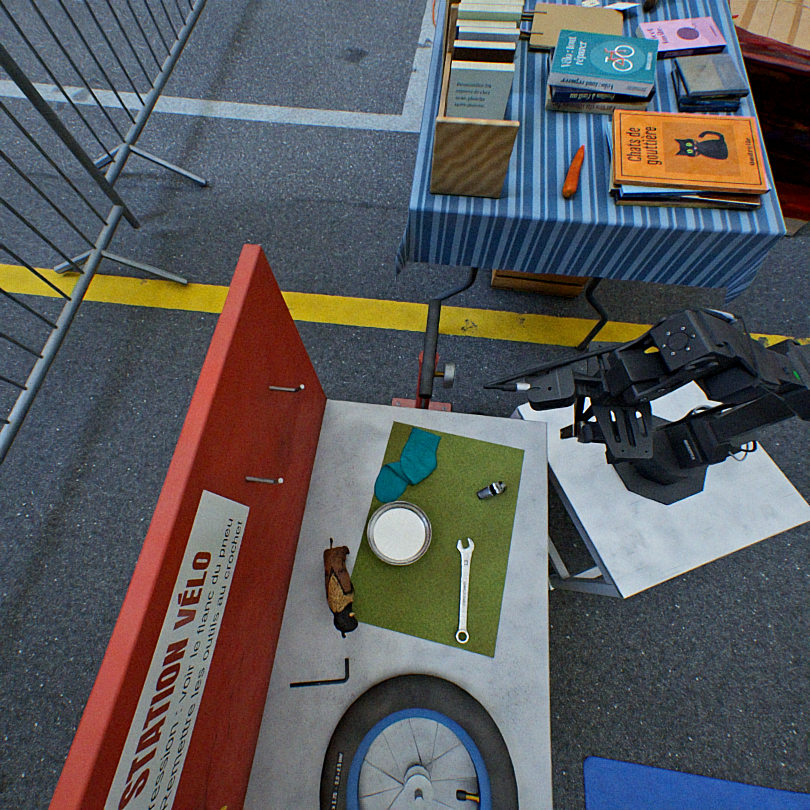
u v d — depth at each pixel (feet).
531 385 1.371
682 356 1.101
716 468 2.921
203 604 1.272
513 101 3.144
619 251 2.904
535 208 2.748
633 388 1.234
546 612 2.214
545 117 3.074
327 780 1.848
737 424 2.187
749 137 2.761
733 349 1.109
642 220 2.697
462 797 1.862
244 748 1.837
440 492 2.446
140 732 1.028
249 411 1.459
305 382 2.132
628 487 2.852
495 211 2.743
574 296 5.369
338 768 1.852
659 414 3.075
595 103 3.014
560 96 2.977
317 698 2.083
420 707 1.946
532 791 1.943
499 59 2.398
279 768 1.985
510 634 2.178
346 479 2.493
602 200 2.766
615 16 3.421
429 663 2.133
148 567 1.020
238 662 1.632
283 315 1.690
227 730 1.606
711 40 3.260
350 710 1.969
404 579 2.273
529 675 2.109
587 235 2.805
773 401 1.961
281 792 1.953
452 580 2.268
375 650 2.158
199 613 1.253
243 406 1.404
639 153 2.731
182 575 1.128
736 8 4.859
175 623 1.122
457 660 2.137
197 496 1.163
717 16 3.468
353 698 2.081
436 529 2.369
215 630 1.381
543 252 2.984
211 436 1.205
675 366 1.114
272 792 1.953
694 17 3.468
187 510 1.118
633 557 2.709
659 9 3.517
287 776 1.973
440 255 3.135
